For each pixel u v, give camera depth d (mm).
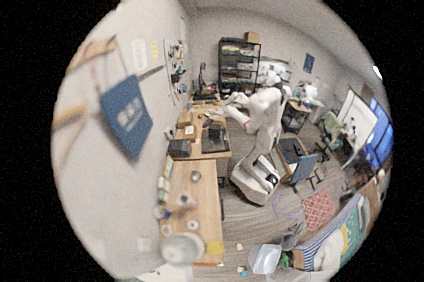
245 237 997
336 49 731
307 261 342
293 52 1622
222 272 638
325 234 502
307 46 1369
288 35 1290
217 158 899
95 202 125
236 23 1234
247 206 1294
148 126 500
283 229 1003
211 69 2037
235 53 1519
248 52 1642
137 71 378
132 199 345
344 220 459
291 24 990
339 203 986
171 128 995
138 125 407
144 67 432
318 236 572
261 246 683
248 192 1180
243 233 1037
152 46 432
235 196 1399
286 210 1194
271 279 392
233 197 1389
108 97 194
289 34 1260
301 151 1371
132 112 353
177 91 1089
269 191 1078
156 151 676
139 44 297
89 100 126
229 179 1436
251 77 2233
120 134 283
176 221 529
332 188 1262
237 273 619
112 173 256
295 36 1255
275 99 539
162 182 602
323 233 553
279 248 570
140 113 417
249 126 739
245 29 1342
